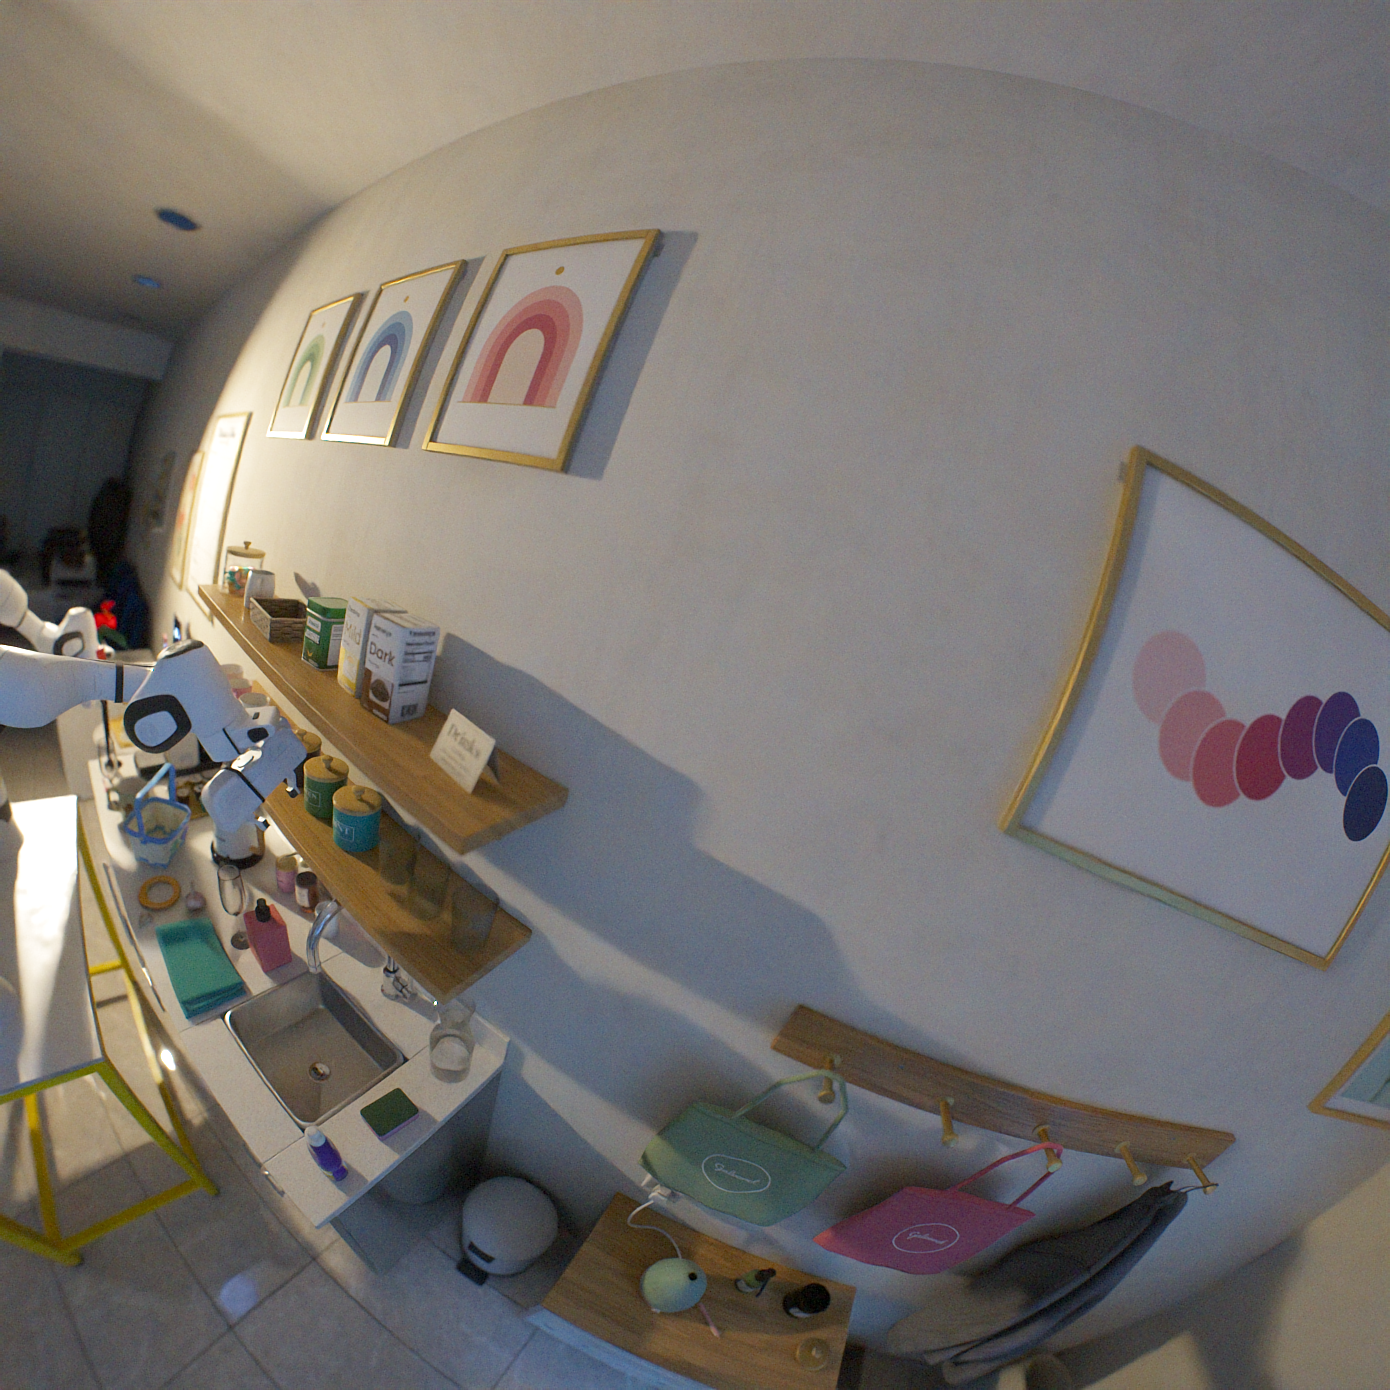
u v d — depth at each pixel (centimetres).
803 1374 32.5
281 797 72.2
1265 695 28.8
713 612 54.2
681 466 54.0
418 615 73.8
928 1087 46.1
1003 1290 32.9
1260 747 29.3
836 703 49.8
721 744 55.3
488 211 63.3
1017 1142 42.2
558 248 56.5
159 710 41.1
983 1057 44.8
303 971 75.9
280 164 62.4
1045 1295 25.7
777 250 45.9
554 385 58.5
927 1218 40.8
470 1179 88.8
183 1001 50.8
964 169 34.0
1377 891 19.1
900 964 48.9
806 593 50.0
